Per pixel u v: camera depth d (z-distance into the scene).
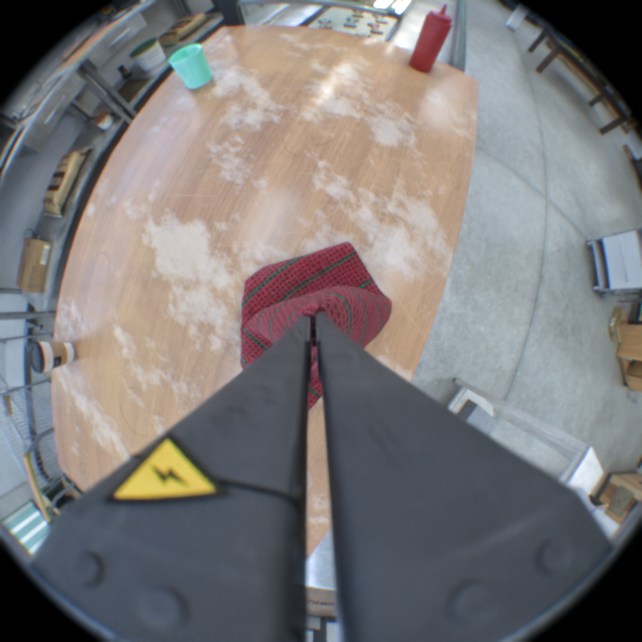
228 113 0.351
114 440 0.388
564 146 1.136
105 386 0.382
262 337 0.335
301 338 0.086
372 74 0.339
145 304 0.371
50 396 1.346
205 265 0.366
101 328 0.376
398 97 0.342
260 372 0.060
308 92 0.346
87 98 0.839
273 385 0.053
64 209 1.031
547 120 1.124
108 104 0.800
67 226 1.048
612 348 1.226
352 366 0.061
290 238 0.362
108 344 0.377
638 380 0.946
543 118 1.125
